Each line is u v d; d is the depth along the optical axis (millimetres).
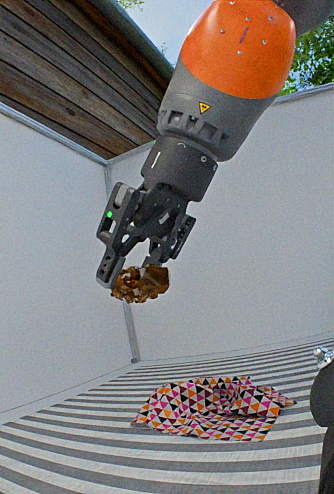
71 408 571
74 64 1286
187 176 296
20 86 930
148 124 1947
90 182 1143
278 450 278
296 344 834
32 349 698
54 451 350
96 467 301
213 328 1024
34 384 665
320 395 127
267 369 643
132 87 1848
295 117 987
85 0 1329
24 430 437
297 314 921
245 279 1001
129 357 1088
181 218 341
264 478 230
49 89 1089
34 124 867
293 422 340
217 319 1022
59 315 826
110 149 1424
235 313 1001
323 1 274
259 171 1021
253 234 1007
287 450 273
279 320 942
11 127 792
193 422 391
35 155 878
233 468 263
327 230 913
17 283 714
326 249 908
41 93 1036
